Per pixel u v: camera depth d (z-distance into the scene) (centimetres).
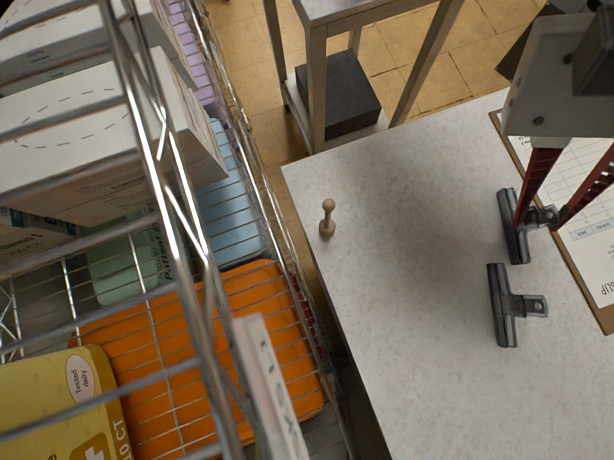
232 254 51.8
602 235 33.4
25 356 38.9
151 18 34.6
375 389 30.3
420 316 31.8
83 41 34.1
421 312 31.9
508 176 35.2
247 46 145.6
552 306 32.1
